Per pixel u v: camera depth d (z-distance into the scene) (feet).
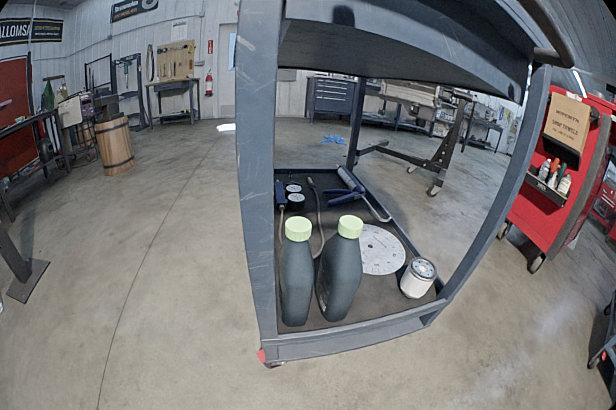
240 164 0.559
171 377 1.430
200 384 1.456
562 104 1.477
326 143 8.608
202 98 12.314
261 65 0.429
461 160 9.854
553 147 2.061
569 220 1.835
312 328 1.312
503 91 0.696
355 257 1.110
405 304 1.490
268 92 0.470
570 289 2.154
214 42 10.316
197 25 9.360
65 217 3.069
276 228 2.205
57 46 4.985
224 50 11.245
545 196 2.398
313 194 2.883
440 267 3.039
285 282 1.061
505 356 1.560
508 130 17.769
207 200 4.217
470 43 0.559
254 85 0.454
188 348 1.749
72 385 0.817
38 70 4.215
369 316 1.405
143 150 7.149
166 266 2.636
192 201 4.139
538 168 2.509
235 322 2.126
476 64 0.616
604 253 3.031
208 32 9.855
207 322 2.062
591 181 1.307
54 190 4.034
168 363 1.545
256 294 0.875
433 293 1.573
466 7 0.458
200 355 1.717
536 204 2.626
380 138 10.871
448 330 2.070
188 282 2.482
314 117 14.551
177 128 10.624
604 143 0.896
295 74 12.384
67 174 5.127
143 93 10.881
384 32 0.540
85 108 5.251
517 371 1.314
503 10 0.331
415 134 14.471
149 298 2.141
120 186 4.494
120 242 2.843
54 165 6.123
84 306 1.694
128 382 1.207
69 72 7.392
